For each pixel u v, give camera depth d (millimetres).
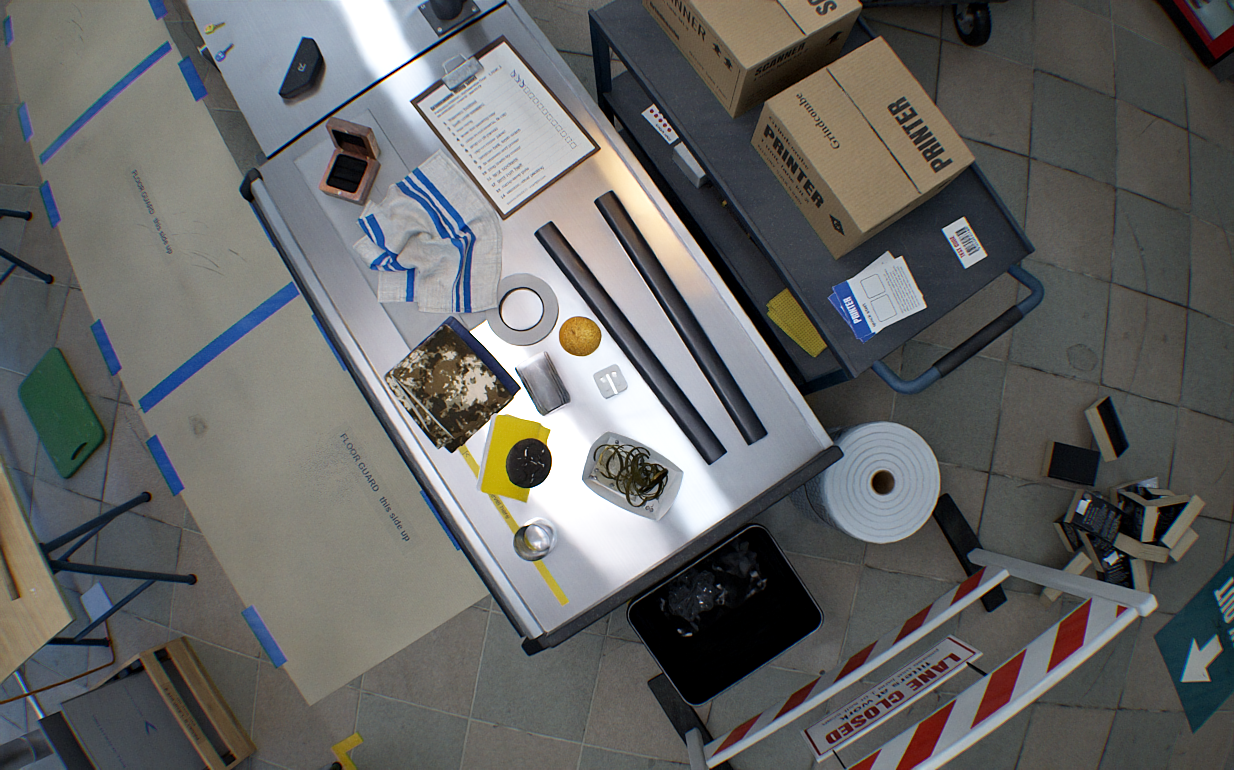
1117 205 2415
